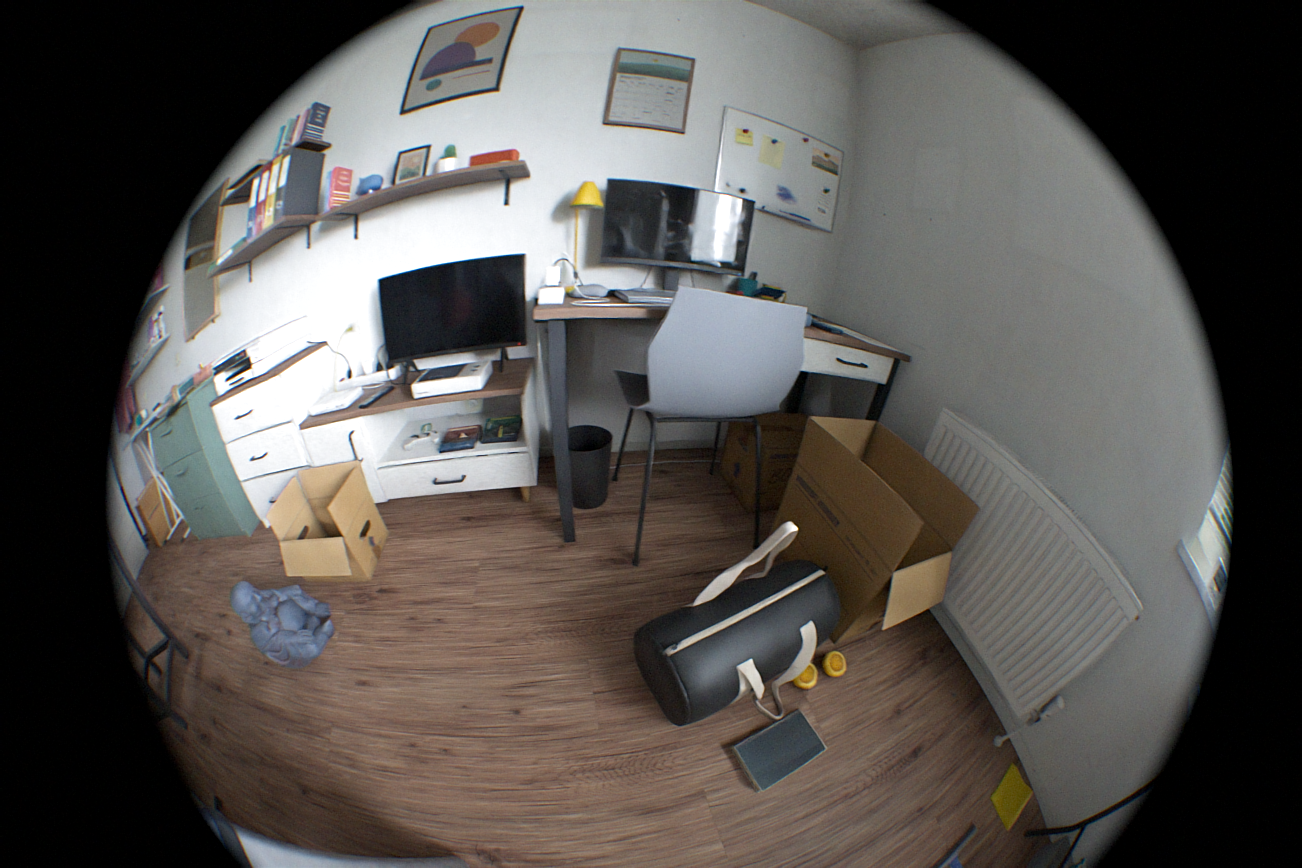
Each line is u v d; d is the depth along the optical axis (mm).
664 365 748
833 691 778
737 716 724
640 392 1009
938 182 583
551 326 697
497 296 929
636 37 399
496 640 806
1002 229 459
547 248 982
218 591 512
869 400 1259
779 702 739
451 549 1025
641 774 595
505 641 810
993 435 738
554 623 880
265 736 302
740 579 1079
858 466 774
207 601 440
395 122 383
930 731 646
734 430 1377
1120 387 268
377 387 938
